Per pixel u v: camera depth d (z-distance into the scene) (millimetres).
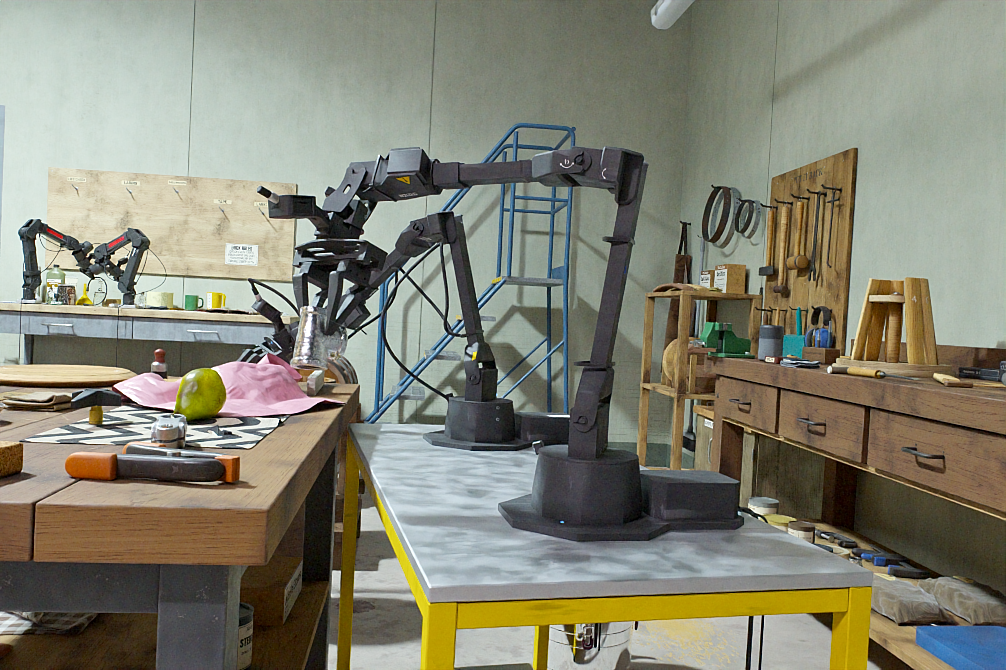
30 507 688
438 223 1580
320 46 5334
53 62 5163
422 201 5437
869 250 3254
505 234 5503
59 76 5170
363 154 5386
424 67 5409
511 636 2542
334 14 5336
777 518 2884
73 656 1368
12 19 5129
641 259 5608
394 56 5386
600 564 845
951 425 1773
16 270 5181
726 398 3040
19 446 793
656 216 5609
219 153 5289
